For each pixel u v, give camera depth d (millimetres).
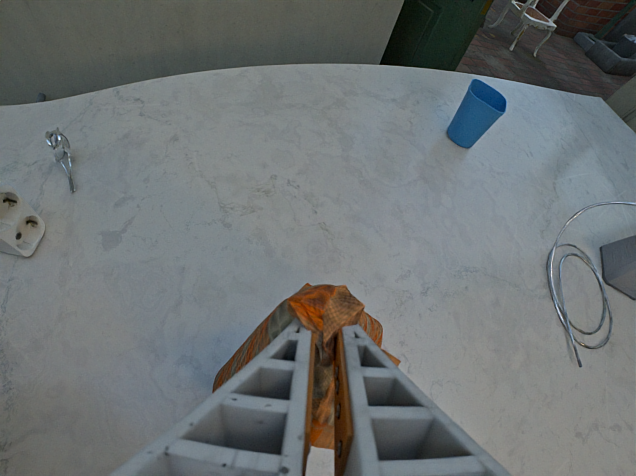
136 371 283
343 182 432
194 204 377
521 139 578
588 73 3278
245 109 461
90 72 777
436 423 53
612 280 447
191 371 296
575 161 604
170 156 401
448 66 1019
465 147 512
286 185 413
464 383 340
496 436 315
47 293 291
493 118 440
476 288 399
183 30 783
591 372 374
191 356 302
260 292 346
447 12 915
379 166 457
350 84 533
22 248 289
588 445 325
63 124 393
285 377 68
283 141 445
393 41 1206
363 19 911
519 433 320
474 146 526
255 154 426
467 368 348
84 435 242
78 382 262
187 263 344
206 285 338
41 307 283
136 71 843
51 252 312
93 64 759
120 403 264
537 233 468
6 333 263
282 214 393
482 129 466
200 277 340
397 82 565
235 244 365
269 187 407
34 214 291
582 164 608
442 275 398
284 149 439
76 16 638
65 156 370
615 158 674
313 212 402
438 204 448
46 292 292
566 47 3562
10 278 287
